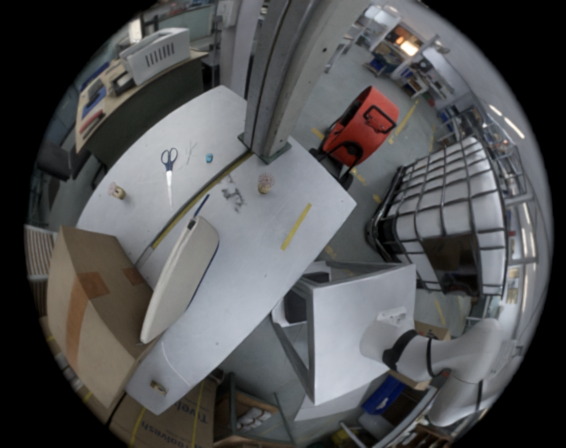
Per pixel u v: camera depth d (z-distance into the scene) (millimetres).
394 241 1129
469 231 532
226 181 363
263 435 856
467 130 1703
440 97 2952
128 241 276
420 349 226
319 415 1060
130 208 283
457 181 656
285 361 1068
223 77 503
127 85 231
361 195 1427
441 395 102
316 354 344
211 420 413
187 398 467
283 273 379
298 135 1310
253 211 375
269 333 1068
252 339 1028
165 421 215
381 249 1311
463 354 119
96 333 85
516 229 1662
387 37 2039
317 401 327
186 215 329
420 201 922
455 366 121
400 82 2333
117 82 207
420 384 527
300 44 106
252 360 1003
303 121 1348
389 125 705
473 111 1903
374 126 707
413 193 1102
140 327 166
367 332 382
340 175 1382
